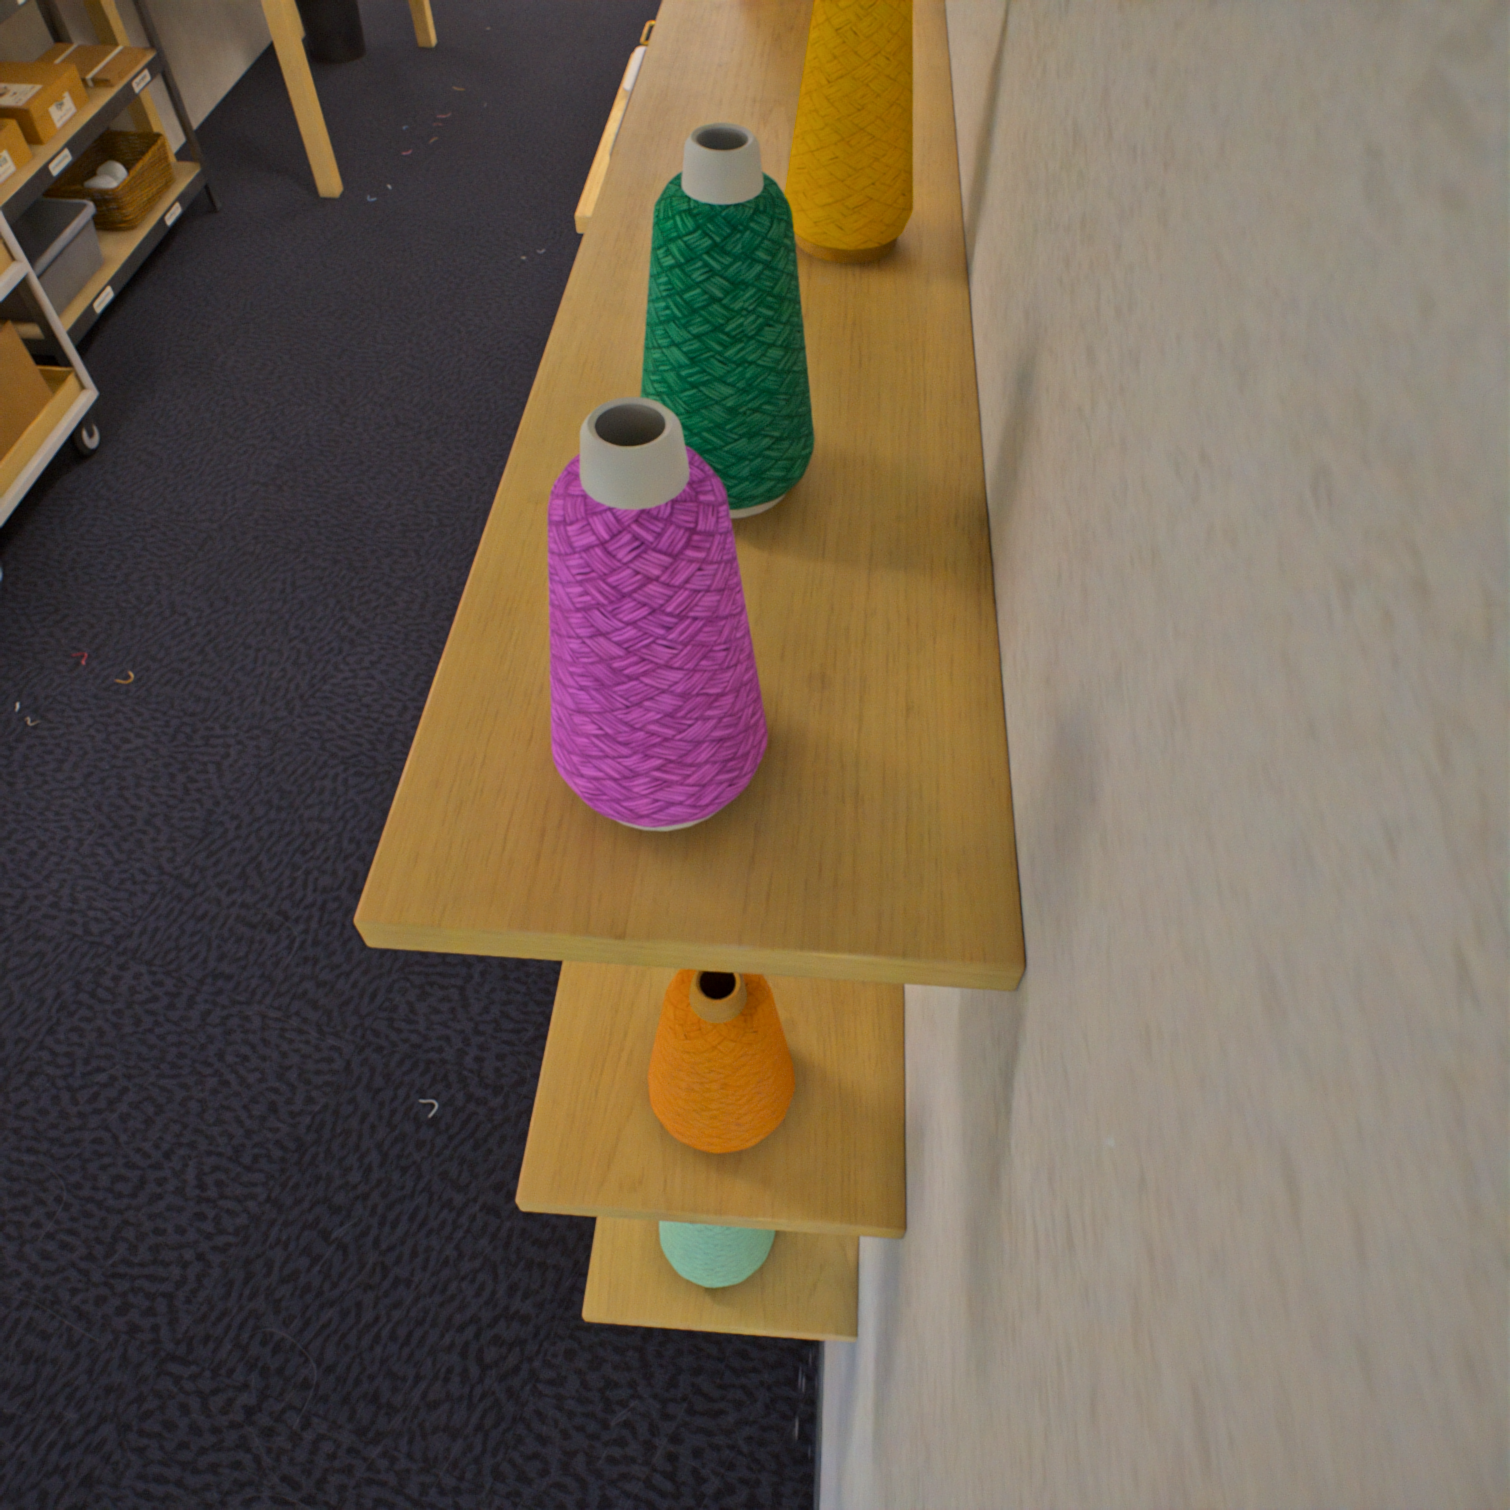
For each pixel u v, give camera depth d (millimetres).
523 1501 1451
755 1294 1040
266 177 3659
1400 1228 160
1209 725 247
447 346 3077
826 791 462
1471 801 150
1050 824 392
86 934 1945
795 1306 1035
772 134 837
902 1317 712
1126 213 344
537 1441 1493
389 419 2868
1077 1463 310
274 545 2568
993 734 482
